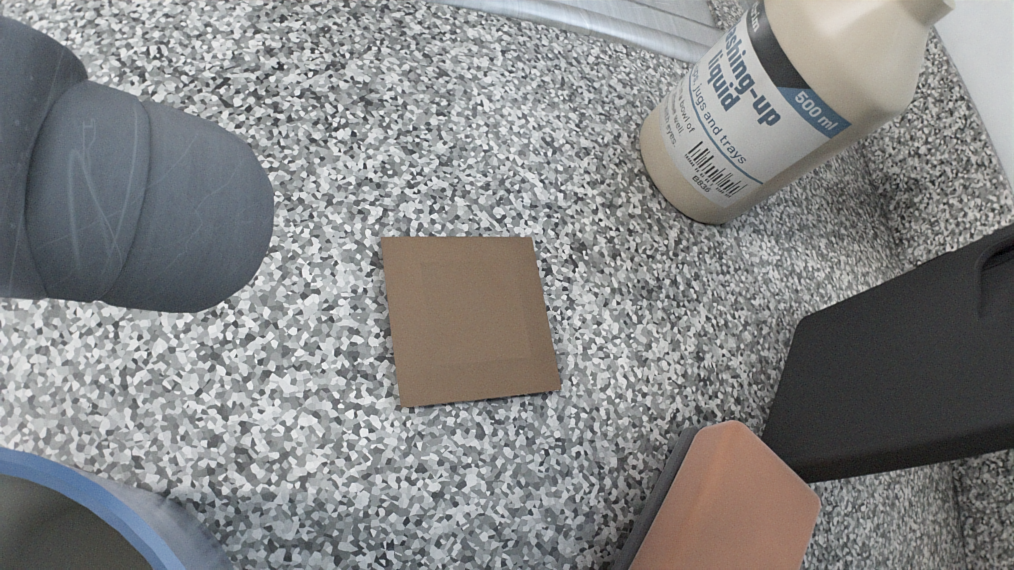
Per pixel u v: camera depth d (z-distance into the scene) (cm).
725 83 21.6
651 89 29.6
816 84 18.6
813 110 19.3
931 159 32.3
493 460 19.8
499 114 24.9
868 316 23.3
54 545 13.1
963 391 16.1
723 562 18.1
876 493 27.1
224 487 16.2
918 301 20.8
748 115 21.2
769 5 19.3
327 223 20.2
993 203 28.4
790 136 20.7
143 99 18.8
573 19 28.5
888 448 17.8
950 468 30.8
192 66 20.0
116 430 15.4
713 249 27.4
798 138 20.6
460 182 23.0
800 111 19.6
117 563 13.7
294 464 17.3
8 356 14.6
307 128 21.1
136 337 16.5
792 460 22.0
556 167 25.1
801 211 31.6
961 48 30.5
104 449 15.1
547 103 26.2
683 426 23.4
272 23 22.0
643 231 25.9
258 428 17.2
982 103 29.7
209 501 15.9
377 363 19.4
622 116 27.9
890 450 17.8
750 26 20.2
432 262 20.3
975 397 15.5
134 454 15.4
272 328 18.3
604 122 27.3
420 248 20.6
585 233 24.6
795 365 26.1
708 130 23.1
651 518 20.5
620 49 29.8
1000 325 16.0
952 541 28.9
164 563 7.4
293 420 17.7
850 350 23.0
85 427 15.0
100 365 15.8
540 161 24.9
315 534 16.8
